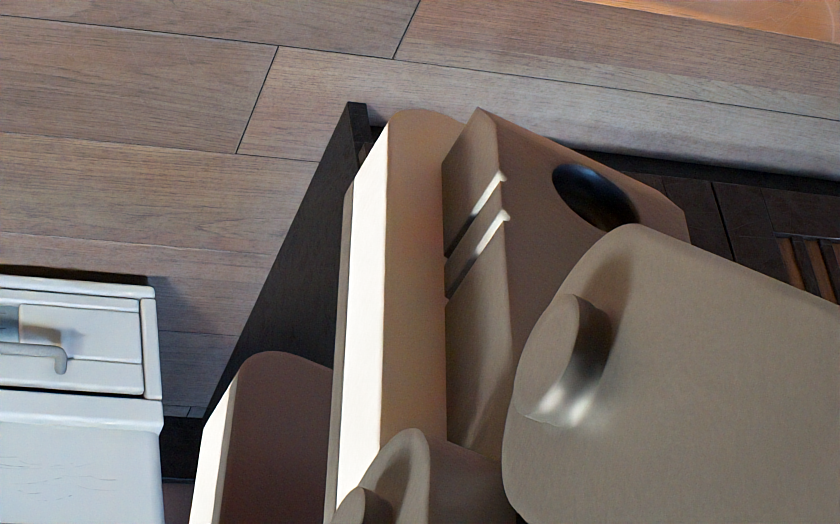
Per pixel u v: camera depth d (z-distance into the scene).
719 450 0.052
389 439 0.089
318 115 1.580
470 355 0.092
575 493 0.060
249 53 1.503
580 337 0.062
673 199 1.571
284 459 0.122
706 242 1.549
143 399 1.642
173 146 1.597
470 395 0.090
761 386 0.051
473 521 0.075
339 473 0.093
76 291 1.699
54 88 1.518
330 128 1.596
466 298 0.097
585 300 0.064
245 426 0.122
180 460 1.958
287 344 1.686
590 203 0.107
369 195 0.111
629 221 0.105
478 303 0.095
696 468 0.052
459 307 0.097
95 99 1.535
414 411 0.091
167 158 1.611
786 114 1.633
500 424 0.084
